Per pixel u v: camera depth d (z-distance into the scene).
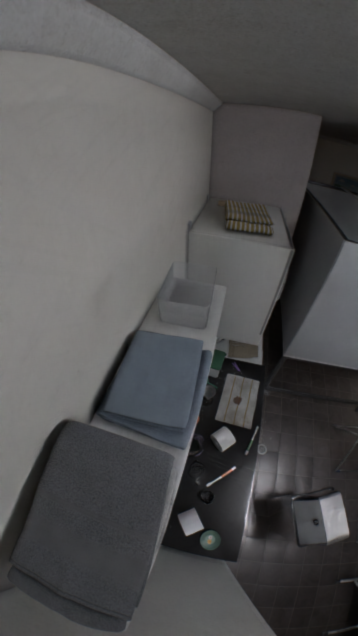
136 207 0.472
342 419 1.891
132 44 0.205
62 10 0.091
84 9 0.104
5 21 0.066
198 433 1.149
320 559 0.987
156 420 0.405
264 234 0.967
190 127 0.695
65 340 0.332
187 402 0.430
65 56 0.158
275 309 3.111
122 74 0.268
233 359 1.504
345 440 1.726
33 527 0.200
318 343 1.383
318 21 0.110
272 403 2.110
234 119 0.995
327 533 0.731
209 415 1.225
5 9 0.055
